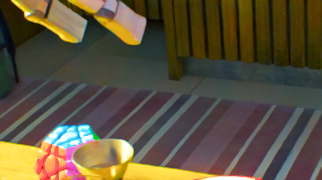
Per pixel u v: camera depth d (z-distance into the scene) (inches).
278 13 104.99
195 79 116.38
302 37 104.95
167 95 111.56
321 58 105.10
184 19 111.42
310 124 99.51
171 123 103.30
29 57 130.76
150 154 96.09
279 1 104.20
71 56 129.41
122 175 27.97
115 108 109.09
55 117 107.98
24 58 130.55
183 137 99.41
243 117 103.09
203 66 116.12
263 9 105.67
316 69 108.64
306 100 106.61
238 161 92.65
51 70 124.55
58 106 111.24
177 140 98.81
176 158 94.64
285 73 110.94
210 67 115.69
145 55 127.01
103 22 18.27
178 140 98.79
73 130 30.93
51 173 29.92
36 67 126.32
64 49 132.78
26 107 111.78
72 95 114.36
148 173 32.81
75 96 113.95
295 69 110.02
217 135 99.11
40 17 19.05
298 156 92.34
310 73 109.29
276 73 111.55
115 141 29.01
